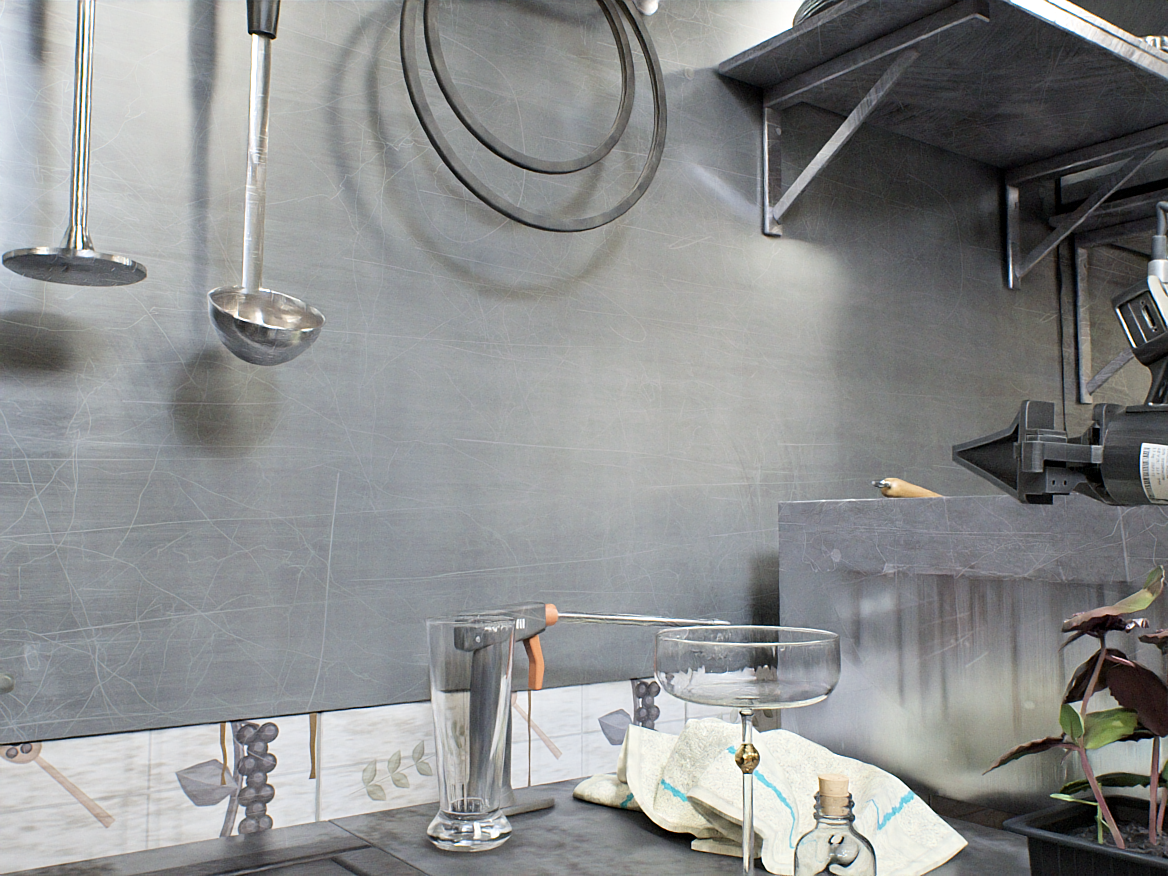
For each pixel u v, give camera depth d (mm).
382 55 933
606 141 977
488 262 982
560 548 1008
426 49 959
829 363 1247
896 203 1339
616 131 985
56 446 761
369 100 922
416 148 946
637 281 1085
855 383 1271
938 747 910
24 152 761
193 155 831
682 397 1110
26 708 740
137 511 790
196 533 814
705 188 1148
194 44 837
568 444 1022
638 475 1069
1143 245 1638
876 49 1079
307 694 856
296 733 852
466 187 877
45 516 754
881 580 965
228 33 854
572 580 1014
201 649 810
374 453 904
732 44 1186
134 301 799
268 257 861
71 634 759
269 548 846
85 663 763
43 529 753
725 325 1153
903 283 1337
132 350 795
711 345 1139
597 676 1024
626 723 1044
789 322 1211
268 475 849
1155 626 771
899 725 942
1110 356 1617
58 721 751
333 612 873
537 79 1028
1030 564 850
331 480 880
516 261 1000
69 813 754
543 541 998
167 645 796
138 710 782
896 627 950
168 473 805
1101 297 1613
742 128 1187
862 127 1309
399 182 934
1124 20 1478
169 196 818
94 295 782
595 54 1072
